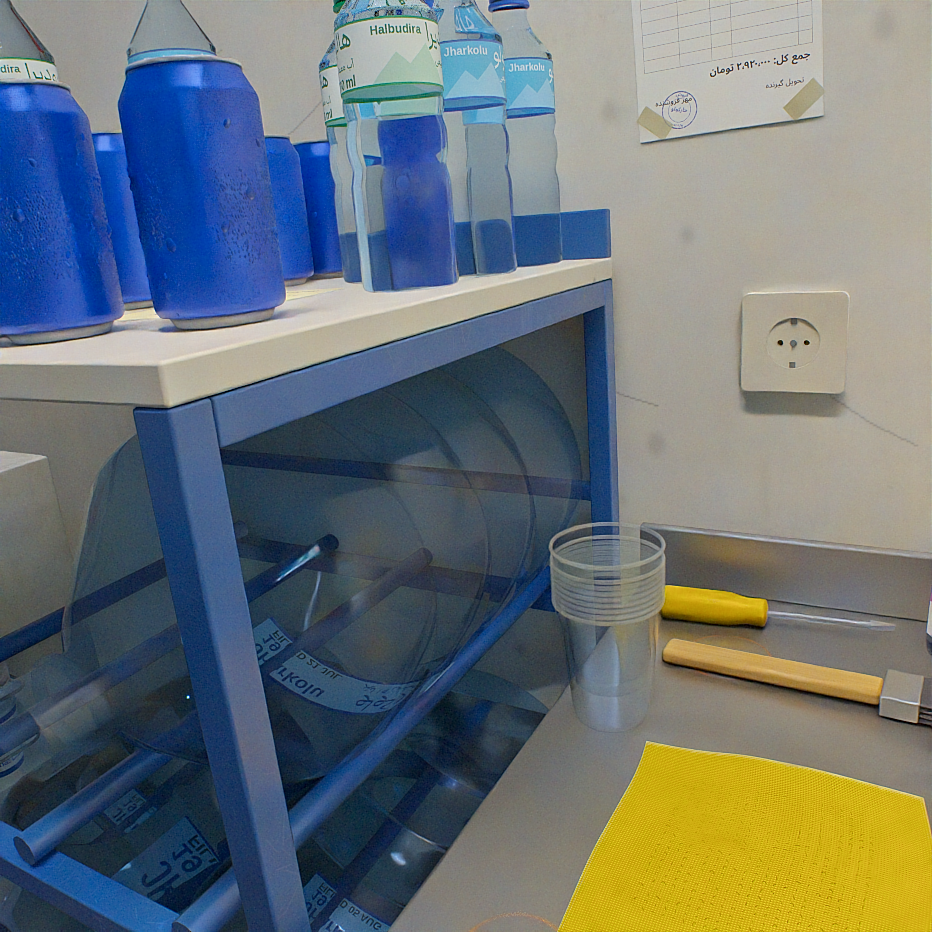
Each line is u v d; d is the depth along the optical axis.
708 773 0.492
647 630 0.680
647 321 0.721
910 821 0.438
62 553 1.028
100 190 0.396
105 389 0.305
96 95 0.965
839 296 0.630
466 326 0.480
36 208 0.365
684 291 0.697
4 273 0.370
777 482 0.708
